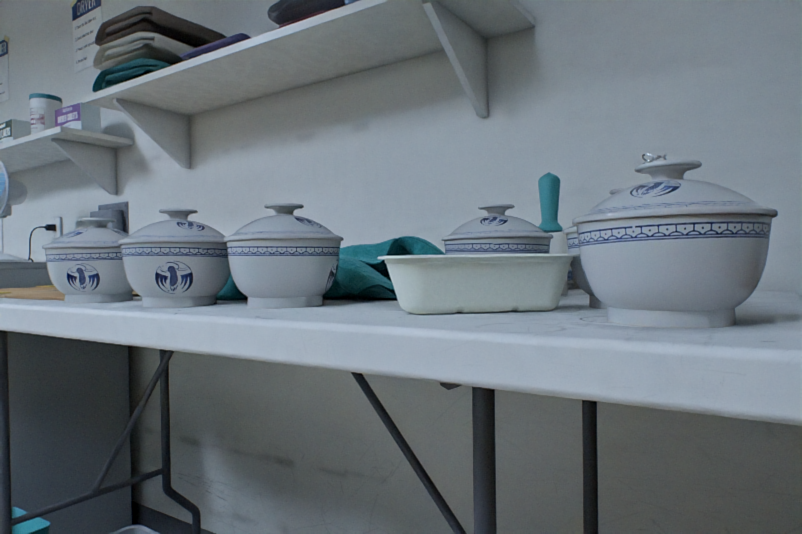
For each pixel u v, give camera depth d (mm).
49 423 1752
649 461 1081
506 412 1244
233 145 1731
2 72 2613
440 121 1324
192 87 1555
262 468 1685
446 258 578
